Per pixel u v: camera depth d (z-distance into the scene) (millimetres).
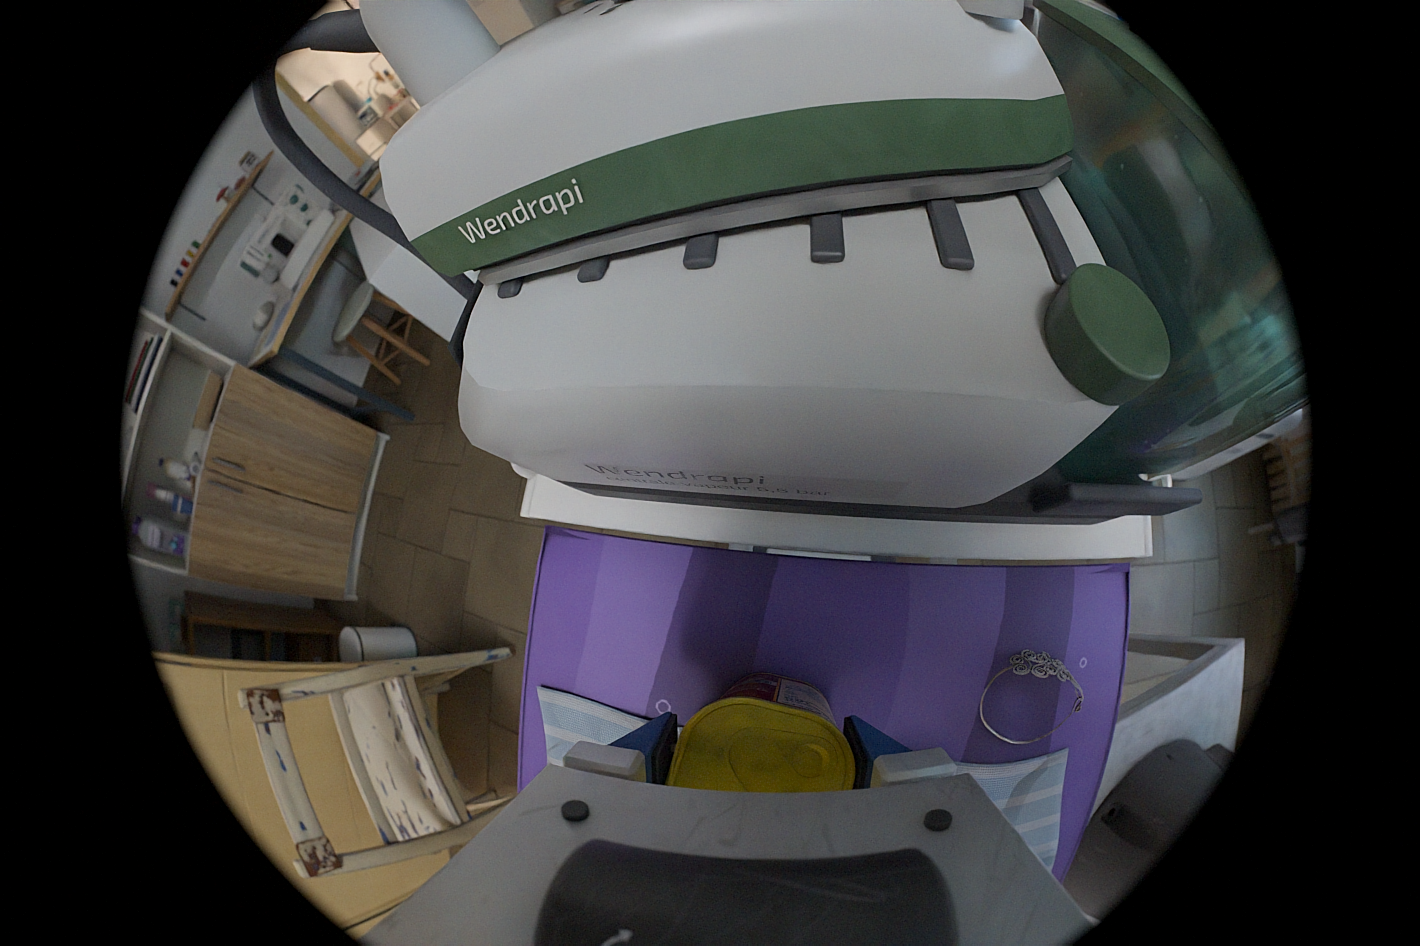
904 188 90
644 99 70
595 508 245
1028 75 55
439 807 511
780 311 99
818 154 83
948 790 60
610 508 242
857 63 61
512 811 55
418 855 361
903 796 62
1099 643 140
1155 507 110
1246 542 524
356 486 1314
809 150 82
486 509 1225
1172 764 138
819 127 76
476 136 73
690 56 61
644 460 142
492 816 581
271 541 886
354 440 1298
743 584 200
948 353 85
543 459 163
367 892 429
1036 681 145
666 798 68
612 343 109
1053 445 86
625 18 55
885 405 89
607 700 195
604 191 92
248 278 826
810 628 184
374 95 1917
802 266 102
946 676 160
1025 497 151
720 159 85
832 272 99
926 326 88
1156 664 582
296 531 1007
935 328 88
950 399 83
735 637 191
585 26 57
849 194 93
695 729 110
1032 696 143
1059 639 148
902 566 186
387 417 1555
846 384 89
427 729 607
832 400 91
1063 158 82
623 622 207
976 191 90
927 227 97
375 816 355
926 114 70
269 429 885
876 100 68
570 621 216
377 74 1654
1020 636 155
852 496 159
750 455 124
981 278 89
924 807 57
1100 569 155
